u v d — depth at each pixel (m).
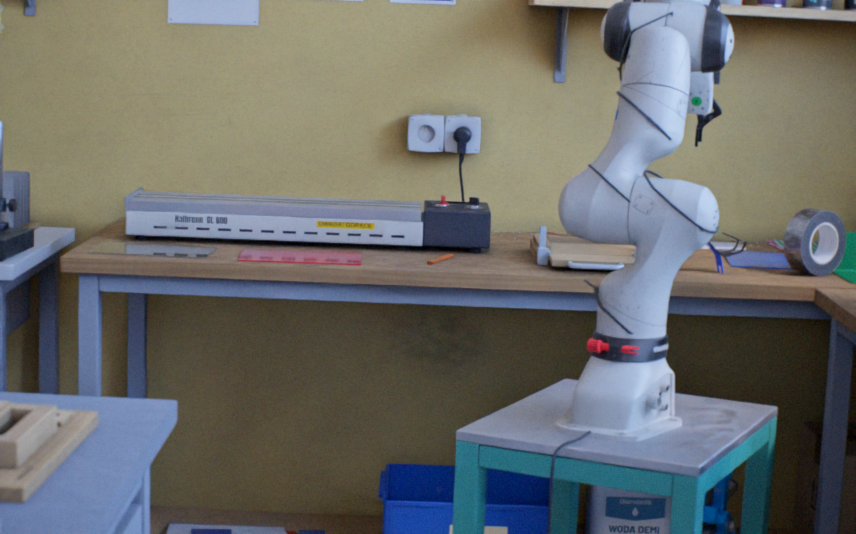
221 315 3.933
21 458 1.761
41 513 1.655
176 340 3.942
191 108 3.870
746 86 3.853
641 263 2.594
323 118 3.871
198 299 3.929
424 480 3.772
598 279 3.228
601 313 2.644
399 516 3.478
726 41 2.717
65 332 3.942
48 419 1.872
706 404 2.804
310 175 3.888
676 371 3.943
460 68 3.853
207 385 3.956
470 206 3.521
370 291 3.267
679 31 2.716
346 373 3.949
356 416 3.963
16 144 3.884
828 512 3.194
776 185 3.883
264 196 3.647
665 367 2.645
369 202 3.605
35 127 3.878
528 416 2.677
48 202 3.901
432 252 3.494
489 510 3.475
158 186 3.894
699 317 3.925
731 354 3.937
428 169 3.885
